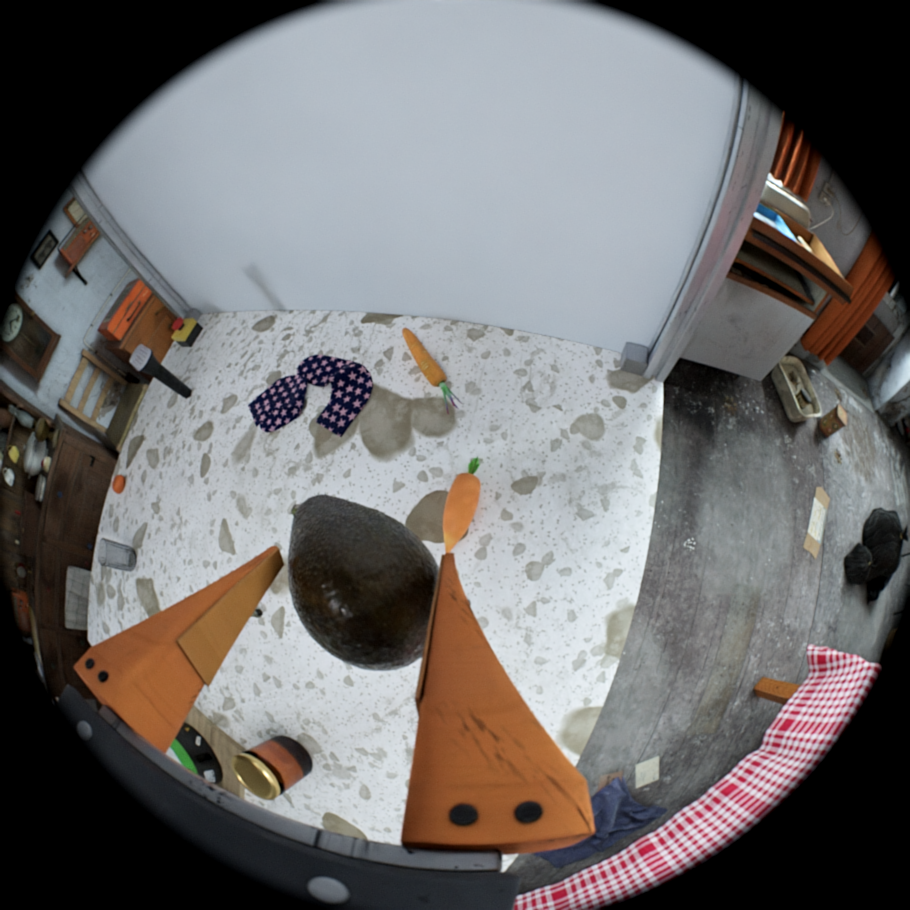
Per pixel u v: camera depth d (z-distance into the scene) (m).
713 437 1.273
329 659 0.417
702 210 0.234
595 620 0.393
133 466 0.617
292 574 0.121
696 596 1.061
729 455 1.231
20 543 0.488
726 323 0.981
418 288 0.535
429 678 0.064
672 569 1.122
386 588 0.110
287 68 0.148
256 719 0.382
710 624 1.004
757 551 1.058
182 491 0.557
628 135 0.194
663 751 0.826
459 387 0.541
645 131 0.180
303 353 0.623
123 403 1.357
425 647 0.075
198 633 0.072
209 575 0.485
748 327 0.939
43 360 0.682
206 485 0.551
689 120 0.140
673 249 0.305
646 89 0.130
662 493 1.234
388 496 0.493
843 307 0.732
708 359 1.206
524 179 0.296
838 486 1.024
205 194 0.349
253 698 0.398
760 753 0.421
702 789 0.655
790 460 1.153
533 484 0.471
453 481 0.461
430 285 0.521
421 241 0.432
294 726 0.377
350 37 0.119
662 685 0.957
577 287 0.431
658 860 0.249
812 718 0.320
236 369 0.646
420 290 0.538
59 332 0.790
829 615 0.803
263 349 0.651
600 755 0.886
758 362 1.073
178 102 0.129
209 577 0.484
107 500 0.601
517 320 0.543
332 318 0.646
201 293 0.669
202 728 0.357
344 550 0.116
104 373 1.257
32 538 0.587
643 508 0.435
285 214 0.409
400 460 0.511
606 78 0.137
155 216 0.379
